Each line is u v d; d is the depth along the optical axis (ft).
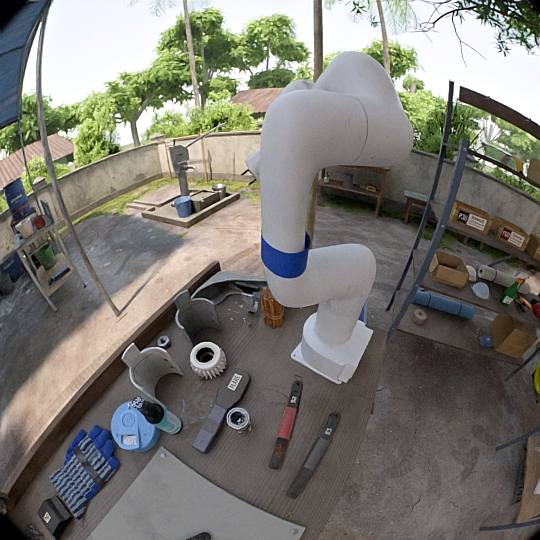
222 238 8.012
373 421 3.071
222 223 9.033
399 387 3.532
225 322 1.800
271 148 0.562
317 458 0.939
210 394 1.294
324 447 0.992
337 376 1.334
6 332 3.519
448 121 2.339
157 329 1.641
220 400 1.212
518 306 2.469
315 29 2.453
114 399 1.144
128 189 14.794
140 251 7.434
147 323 1.552
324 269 0.913
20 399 2.172
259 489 0.813
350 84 0.571
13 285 5.330
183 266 6.651
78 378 3.282
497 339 3.084
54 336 4.011
